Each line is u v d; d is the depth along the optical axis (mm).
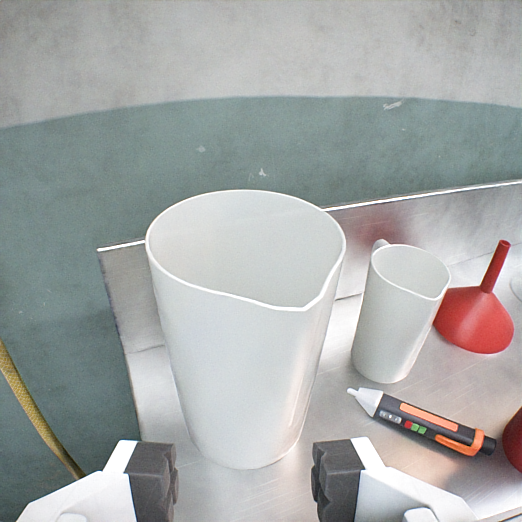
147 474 77
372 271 500
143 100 348
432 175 568
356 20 383
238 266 403
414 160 535
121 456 83
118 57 315
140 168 384
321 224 418
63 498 63
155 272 365
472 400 369
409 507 67
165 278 373
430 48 439
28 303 408
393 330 458
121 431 601
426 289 529
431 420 326
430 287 533
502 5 439
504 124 577
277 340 438
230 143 411
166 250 357
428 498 65
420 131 510
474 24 442
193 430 336
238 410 358
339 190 509
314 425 347
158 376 385
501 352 427
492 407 359
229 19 335
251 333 446
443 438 316
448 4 410
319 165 474
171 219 432
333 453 87
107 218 398
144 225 422
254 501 282
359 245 462
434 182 579
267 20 349
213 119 388
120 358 513
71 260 405
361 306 494
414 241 504
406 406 339
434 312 472
